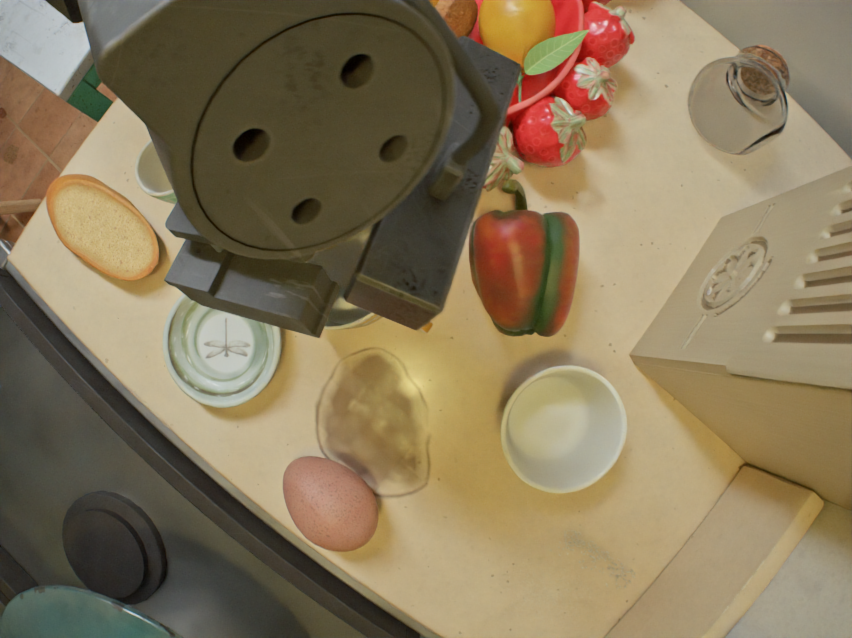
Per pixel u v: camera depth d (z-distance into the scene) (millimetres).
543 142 319
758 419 254
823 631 213
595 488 366
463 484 366
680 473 366
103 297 370
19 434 407
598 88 321
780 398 205
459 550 364
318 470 324
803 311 206
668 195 373
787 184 374
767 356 205
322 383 368
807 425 204
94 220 351
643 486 366
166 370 368
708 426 360
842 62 327
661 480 366
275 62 70
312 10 66
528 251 298
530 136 321
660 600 336
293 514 316
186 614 402
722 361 239
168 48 58
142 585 391
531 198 373
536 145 322
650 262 371
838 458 204
